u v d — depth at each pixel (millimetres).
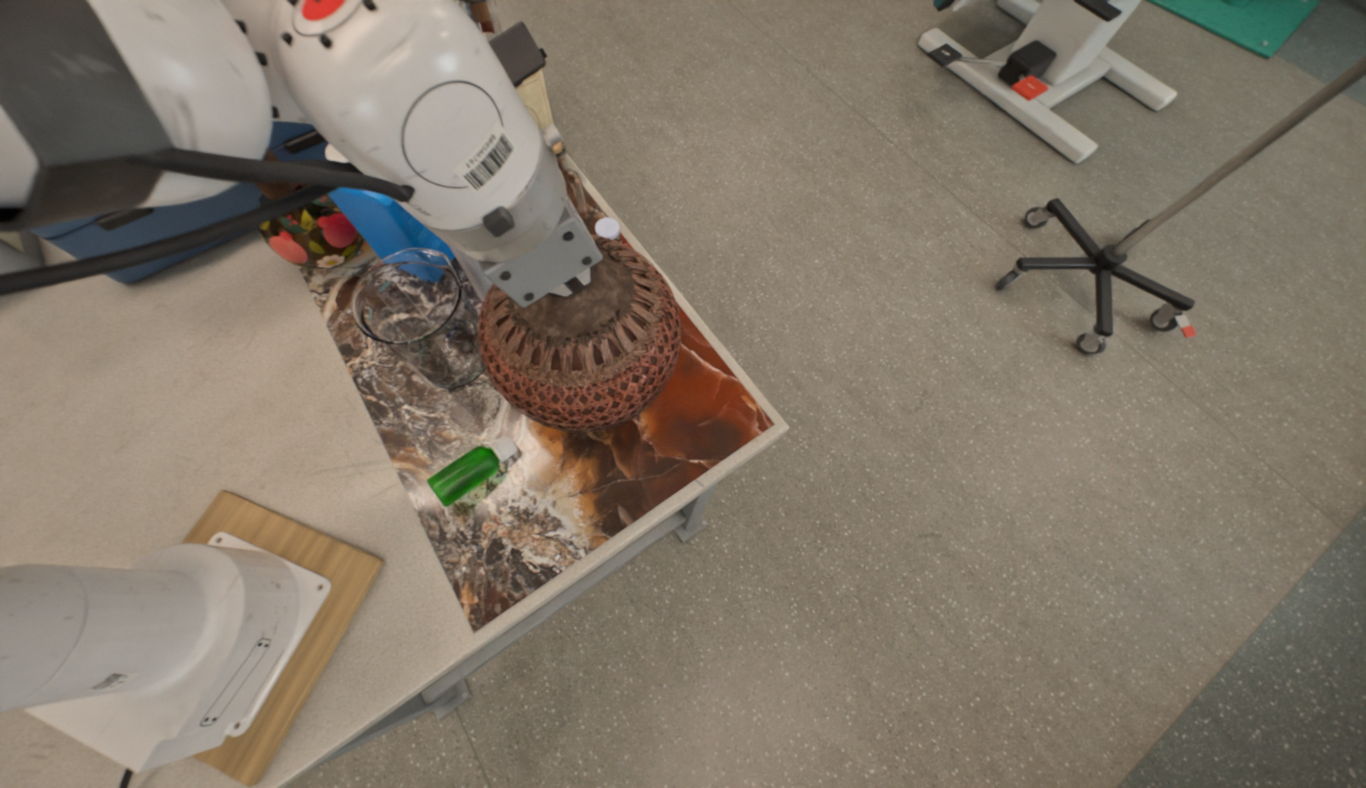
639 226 1661
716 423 554
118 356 581
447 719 1116
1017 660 1170
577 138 1815
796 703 1133
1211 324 1530
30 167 132
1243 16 2103
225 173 152
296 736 439
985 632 1193
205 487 523
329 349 587
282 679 446
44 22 118
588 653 1169
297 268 631
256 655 416
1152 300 1563
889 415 1406
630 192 1718
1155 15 2122
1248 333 1519
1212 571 1251
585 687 1142
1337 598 1228
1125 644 1185
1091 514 1303
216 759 423
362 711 446
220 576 410
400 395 564
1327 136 1849
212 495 520
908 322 1525
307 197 218
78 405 557
